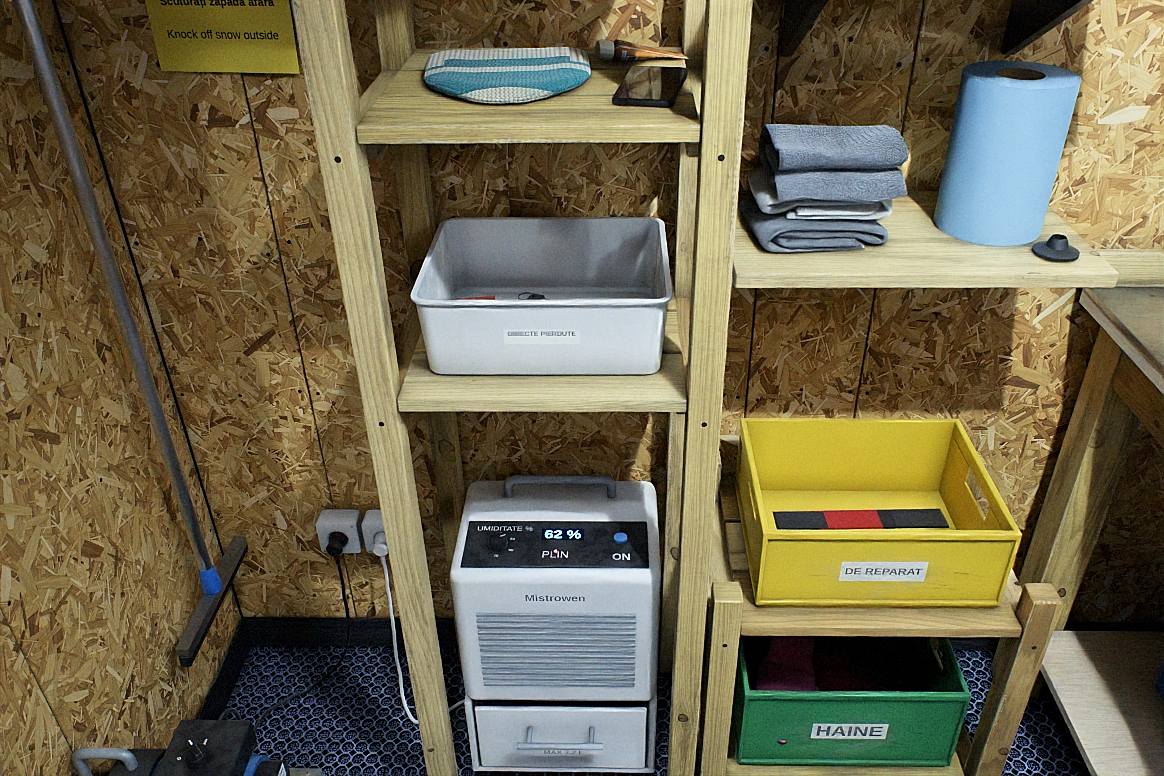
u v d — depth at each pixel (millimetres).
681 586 1372
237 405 1713
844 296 1568
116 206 1519
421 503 1831
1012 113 1190
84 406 1415
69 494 1376
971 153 1245
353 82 1014
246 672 1987
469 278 1458
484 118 1037
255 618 2004
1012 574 1541
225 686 1908
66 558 1369
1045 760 1787
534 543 1511
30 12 1170
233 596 1968
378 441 1239
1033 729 1852
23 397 1269
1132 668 1721
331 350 1645
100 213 1326
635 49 1233
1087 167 1439
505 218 1411
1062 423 1699
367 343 1158
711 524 1307
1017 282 1217
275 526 1871
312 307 1599
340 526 1806
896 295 1565
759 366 1646
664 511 1779
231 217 1512
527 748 1614
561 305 1186
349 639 1911
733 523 1626
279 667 2004
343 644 2041
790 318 1593
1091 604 1944
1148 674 1709
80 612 1405
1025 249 1272
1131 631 1797
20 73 1262
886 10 1322
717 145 1014
